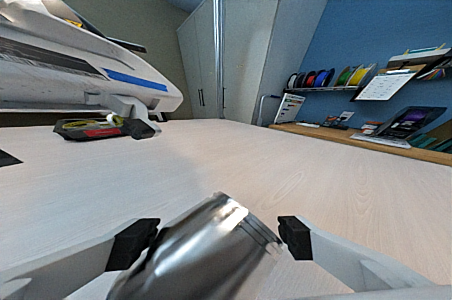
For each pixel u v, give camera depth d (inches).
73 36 2.81
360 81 28.39
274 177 9.38
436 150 19.14
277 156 13.34
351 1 28.24
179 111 76.76
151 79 4.03
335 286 3.80
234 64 37.76
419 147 20.22
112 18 41.38
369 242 5.15
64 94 2.55
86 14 38.14
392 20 25.73
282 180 9.07
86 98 2.83
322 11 31.73
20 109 2.22
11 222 5.02
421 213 6.85
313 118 45.95
